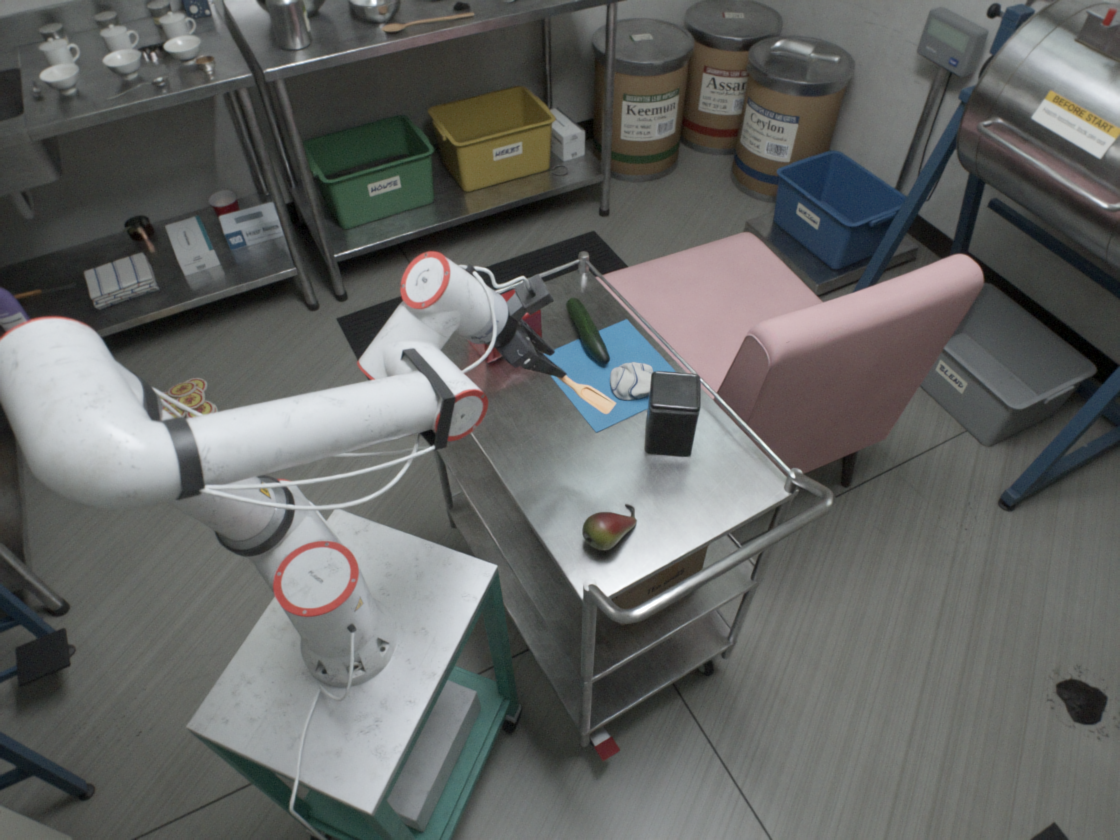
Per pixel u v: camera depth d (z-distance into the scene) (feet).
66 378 2.410
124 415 2.397
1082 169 5.736
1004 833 5.644
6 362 2.487
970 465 7.841
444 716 5.195
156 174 9.161
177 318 9.283
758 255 7.506
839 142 10.850
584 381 4.911
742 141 10.518
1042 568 7.075
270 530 3.497
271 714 3.739
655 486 4.399
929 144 9.495
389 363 3.270
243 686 3.828
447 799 5.164
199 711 3.745
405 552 4.320
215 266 8.879
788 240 9.795
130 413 2.425
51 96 6.857
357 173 8.799
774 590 6.952
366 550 4.329
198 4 7.805
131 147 8.811
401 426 3.001
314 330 9.134
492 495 5.634
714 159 11.480
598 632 4.954
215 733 3.678
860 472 7.789
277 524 3.513
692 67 10.820
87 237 9.278
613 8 8.422
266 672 3.875
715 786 5.887
